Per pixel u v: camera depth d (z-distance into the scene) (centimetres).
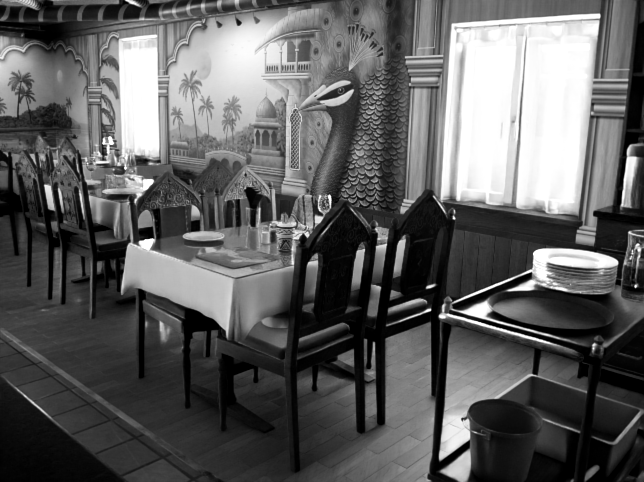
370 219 464.7
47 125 807.2
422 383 308.8
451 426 266.9
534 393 228.7
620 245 293.2
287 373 223.7
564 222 358.7
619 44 328.2
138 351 301.4
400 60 426.7
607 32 331.6
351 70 457.7
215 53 563.8
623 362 299.5
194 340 357.2
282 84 509.5
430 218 261.8
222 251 256.1
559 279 197.2
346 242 228.0
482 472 183.0
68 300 421.8
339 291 232.4
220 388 253.3
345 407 281.8
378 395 265.0
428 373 320.8
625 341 159.9
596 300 192.8
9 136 773.7
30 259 447.6
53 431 51.3
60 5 574.0
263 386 301.0
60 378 302.1
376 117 447.8
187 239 281.4
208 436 253.5
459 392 299.7
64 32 740.2
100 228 441.8
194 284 235.5
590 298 194.7
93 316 387.2
